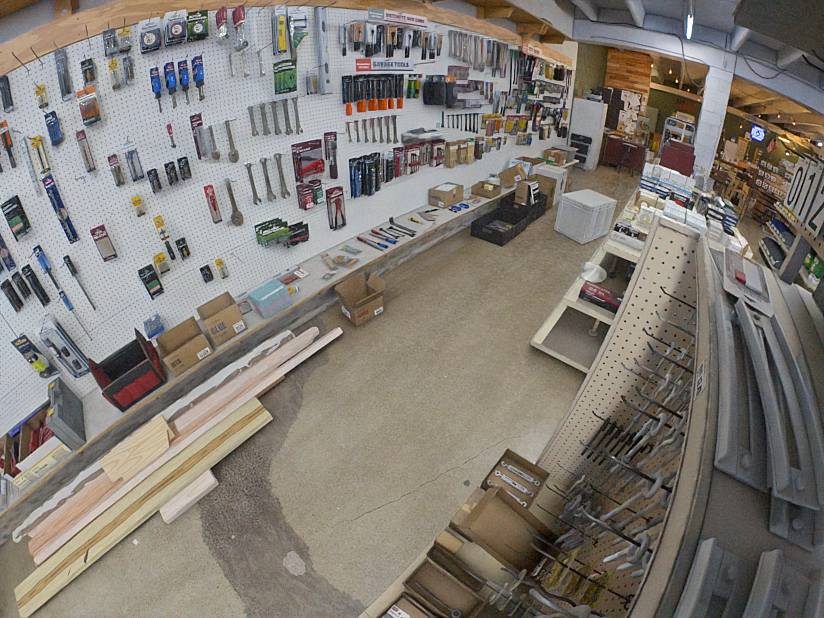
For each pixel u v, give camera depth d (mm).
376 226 2710
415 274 2600
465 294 2387
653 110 9809
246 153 1575
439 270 2646
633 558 227
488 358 1890
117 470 1041
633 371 671
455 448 1440
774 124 6566
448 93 2404
